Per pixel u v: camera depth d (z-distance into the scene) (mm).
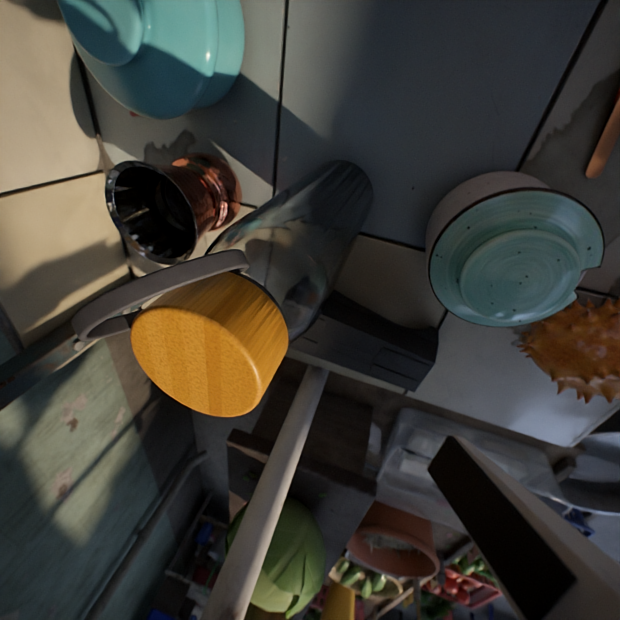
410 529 770
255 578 261
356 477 468
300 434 363
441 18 208
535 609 51
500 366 343
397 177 269
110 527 1644
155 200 280
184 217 314
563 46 199
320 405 649
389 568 881
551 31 197
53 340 329
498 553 58
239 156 298
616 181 228
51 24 262
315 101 255
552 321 257
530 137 229
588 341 235
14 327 306
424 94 232
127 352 1385
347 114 254
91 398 1257
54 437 1138
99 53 192
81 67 300
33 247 300
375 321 303
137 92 221
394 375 306
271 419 607
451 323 331
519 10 196
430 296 321
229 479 561
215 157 282
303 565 435
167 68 205
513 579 55
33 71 260
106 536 1632
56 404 1106
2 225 271
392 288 329
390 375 308
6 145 257
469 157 246
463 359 352
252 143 288
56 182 307
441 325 336
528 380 343
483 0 198
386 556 902
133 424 1580
